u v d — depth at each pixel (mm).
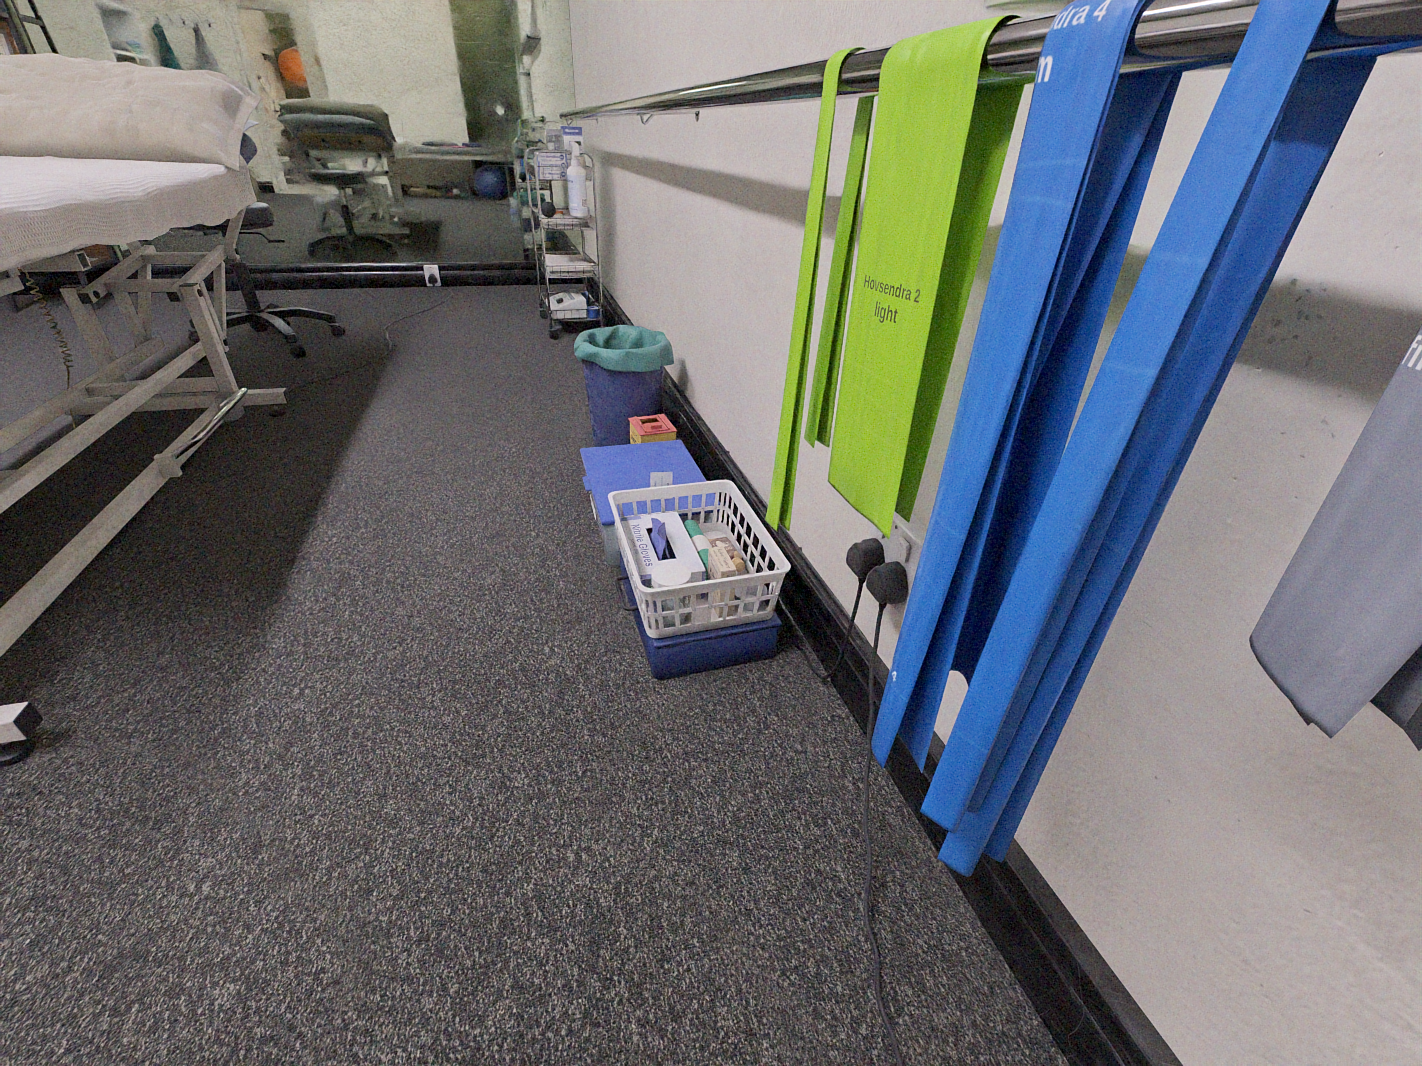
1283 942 474
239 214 2096
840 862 857
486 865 835
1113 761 601
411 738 1004
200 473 1719
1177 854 549
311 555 1415
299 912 777
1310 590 281
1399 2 240
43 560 1363
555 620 1258
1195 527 498
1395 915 406
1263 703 466
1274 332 429
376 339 2839
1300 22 267
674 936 770
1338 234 390
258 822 875
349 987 712
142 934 750
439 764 965
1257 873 486
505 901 797
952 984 737
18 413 2011
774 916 794
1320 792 438
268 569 1365
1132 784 584
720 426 1677
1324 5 259
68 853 829
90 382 1680
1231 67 293
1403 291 365
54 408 1543
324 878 813
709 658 1133
